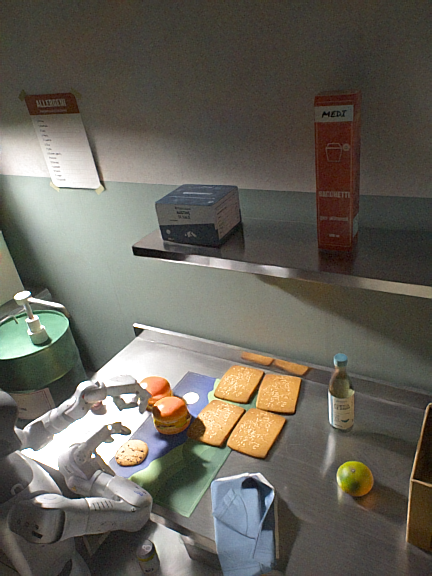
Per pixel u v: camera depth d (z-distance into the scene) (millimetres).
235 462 1296
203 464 1301
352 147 979
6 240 2006
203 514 1177
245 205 1355
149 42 1249
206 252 1193
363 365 1440
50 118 1539
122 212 1602
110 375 1682
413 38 973
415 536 1041
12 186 1809
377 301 1307
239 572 1066
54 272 1959
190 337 1714
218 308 1613
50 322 1755
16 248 2001
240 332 1620
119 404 1356
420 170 1088
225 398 1495
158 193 1486
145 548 1708
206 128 1292
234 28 1128
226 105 1232
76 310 2022
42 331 1635
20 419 1729
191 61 1219
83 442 1149
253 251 1164
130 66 1311
